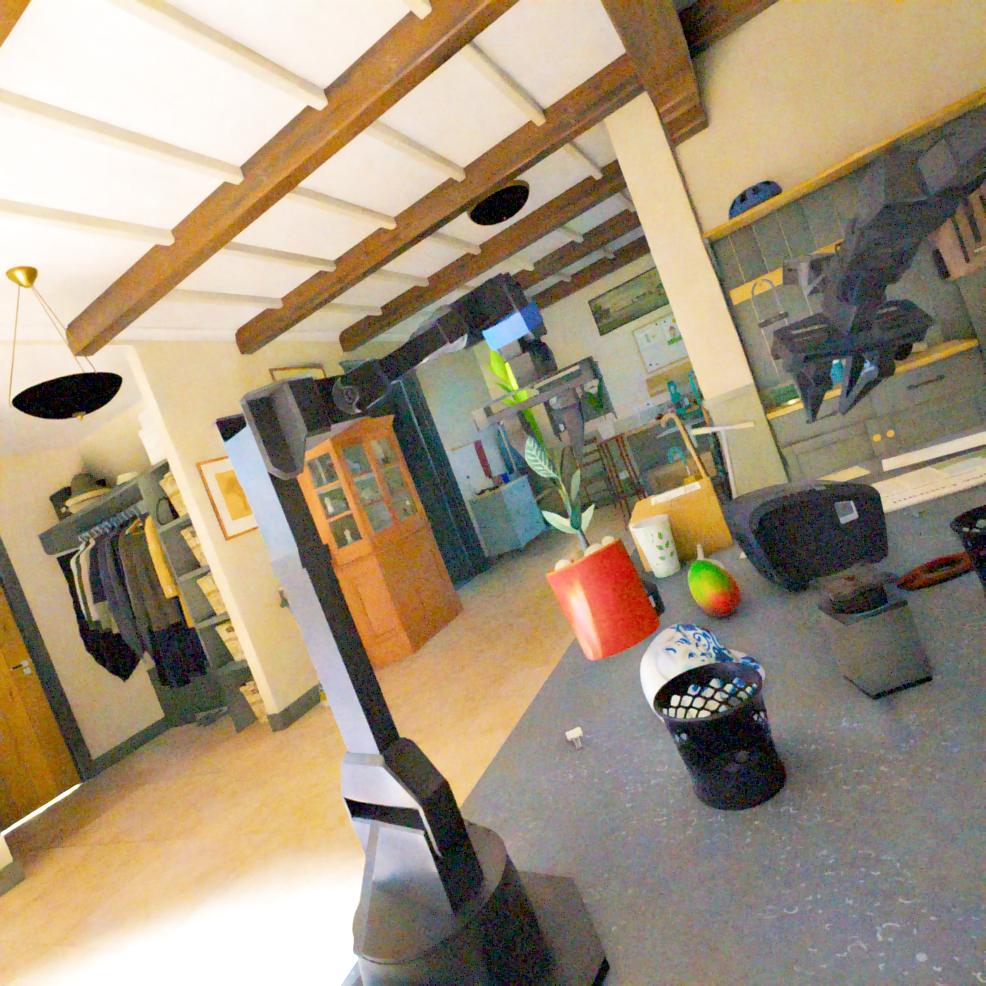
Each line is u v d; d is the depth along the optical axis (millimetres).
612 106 3292
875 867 410
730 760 507
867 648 577
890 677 577
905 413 2912
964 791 441
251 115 2528
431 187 3775
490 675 3509
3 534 4951
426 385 7098
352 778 441
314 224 3636
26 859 3655
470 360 8307
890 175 453
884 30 2984
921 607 713
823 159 3194
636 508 1458
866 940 366
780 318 3362
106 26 1893
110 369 4255
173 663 4919
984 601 672
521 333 670
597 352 7743
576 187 4664
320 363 5588
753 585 992
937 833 416
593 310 7647
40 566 5106
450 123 3174
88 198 2621
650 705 697
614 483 5946
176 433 4092
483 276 6012
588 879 506
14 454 5193
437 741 2914
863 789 481
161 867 2792
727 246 3456
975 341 2733
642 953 418
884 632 575
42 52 1891
